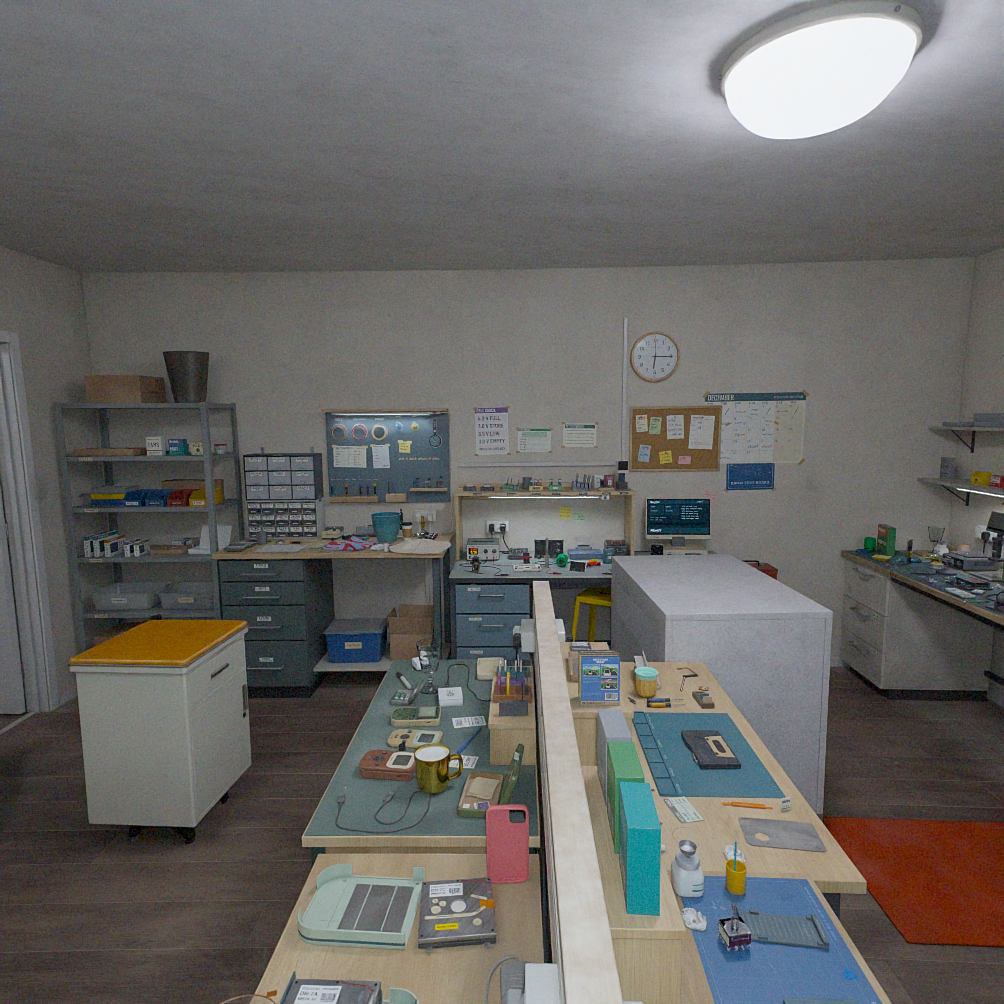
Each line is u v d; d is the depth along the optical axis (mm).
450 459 4094
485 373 4022
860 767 3041
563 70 1686
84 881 2367
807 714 2424
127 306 4021
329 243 3328
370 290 3970
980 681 3699
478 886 1234
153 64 1661
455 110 1895
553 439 4068
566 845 912
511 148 2164
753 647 2380
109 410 4112
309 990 988
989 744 3258
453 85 1755
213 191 2568
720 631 2367
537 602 2070
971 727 3427
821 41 1473
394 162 2274
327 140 2095
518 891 1249
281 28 1504
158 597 4032
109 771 2448
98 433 4134
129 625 4139
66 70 1697
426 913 1171
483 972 1075
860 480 4057
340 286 3972
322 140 2095
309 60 1634
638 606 2760
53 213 2864
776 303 3923
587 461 4082
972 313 3883
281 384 4063
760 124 1701
